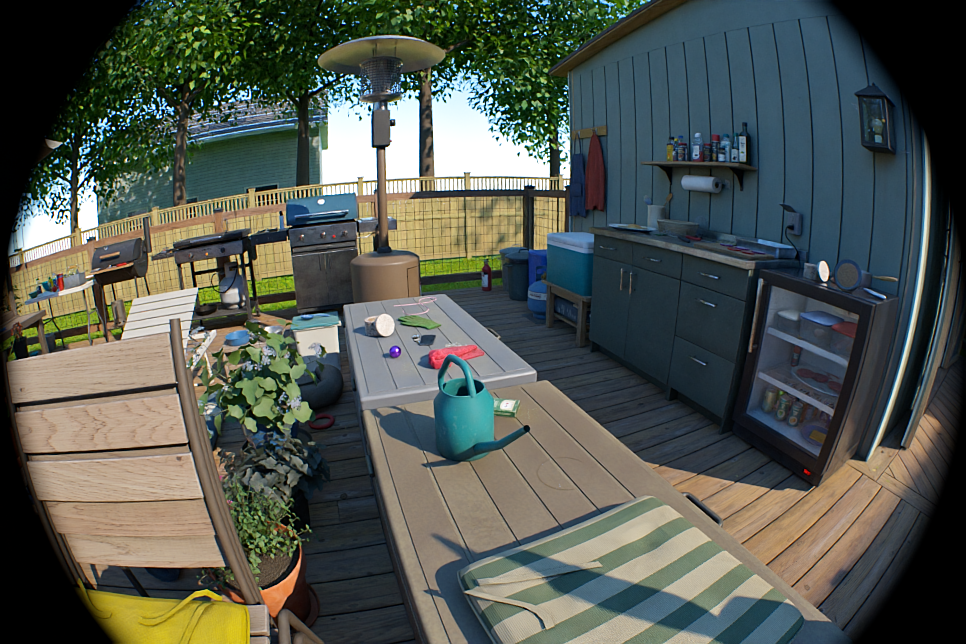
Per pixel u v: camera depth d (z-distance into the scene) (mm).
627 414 2219
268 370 1536
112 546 446
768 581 509
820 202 1661
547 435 1015
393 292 2559
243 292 3720
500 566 568
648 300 2374
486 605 505
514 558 583
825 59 1312
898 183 1167
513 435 758
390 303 2197
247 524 861
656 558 552
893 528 1023
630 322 2565
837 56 1233
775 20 1492
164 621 361
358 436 2049
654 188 2939
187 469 474
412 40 2091
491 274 4869
